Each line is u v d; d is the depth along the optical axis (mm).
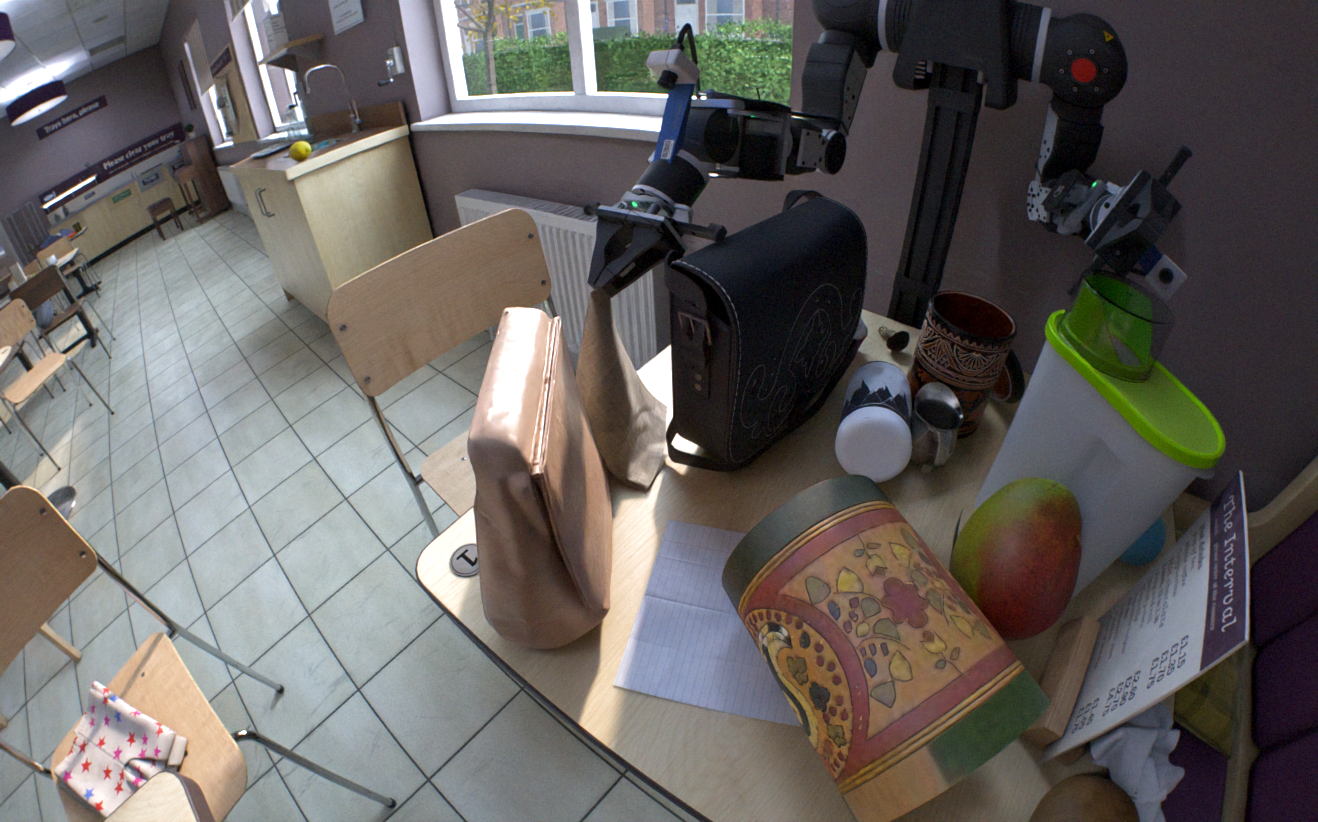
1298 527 497
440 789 889
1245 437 594
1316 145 304
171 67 4579
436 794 880
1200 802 385
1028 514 320
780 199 1033
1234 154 416
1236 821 336
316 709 996
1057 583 300
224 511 1453
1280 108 324
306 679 1050
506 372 322
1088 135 440
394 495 1498
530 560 312
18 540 426
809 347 490
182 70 4049
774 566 313
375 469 1583
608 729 348
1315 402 462
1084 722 258
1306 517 485
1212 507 231
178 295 3098
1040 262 751
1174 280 368
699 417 474
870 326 725
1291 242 404
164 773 279
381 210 1788
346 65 1742
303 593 1234
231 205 5248
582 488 370
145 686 581
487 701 1042
